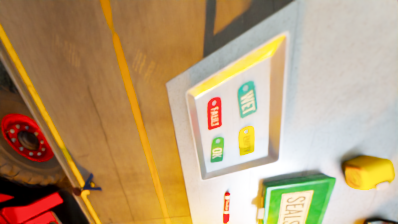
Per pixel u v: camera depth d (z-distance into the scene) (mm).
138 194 1591
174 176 1313
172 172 1301
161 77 974
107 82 1120
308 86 312
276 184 399
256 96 348
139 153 1329
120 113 1206
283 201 402
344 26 262
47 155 1943
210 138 431
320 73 298
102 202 1902
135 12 861
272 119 353
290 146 374
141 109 1127
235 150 422
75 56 1112
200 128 427
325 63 289
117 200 1771
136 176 1476
